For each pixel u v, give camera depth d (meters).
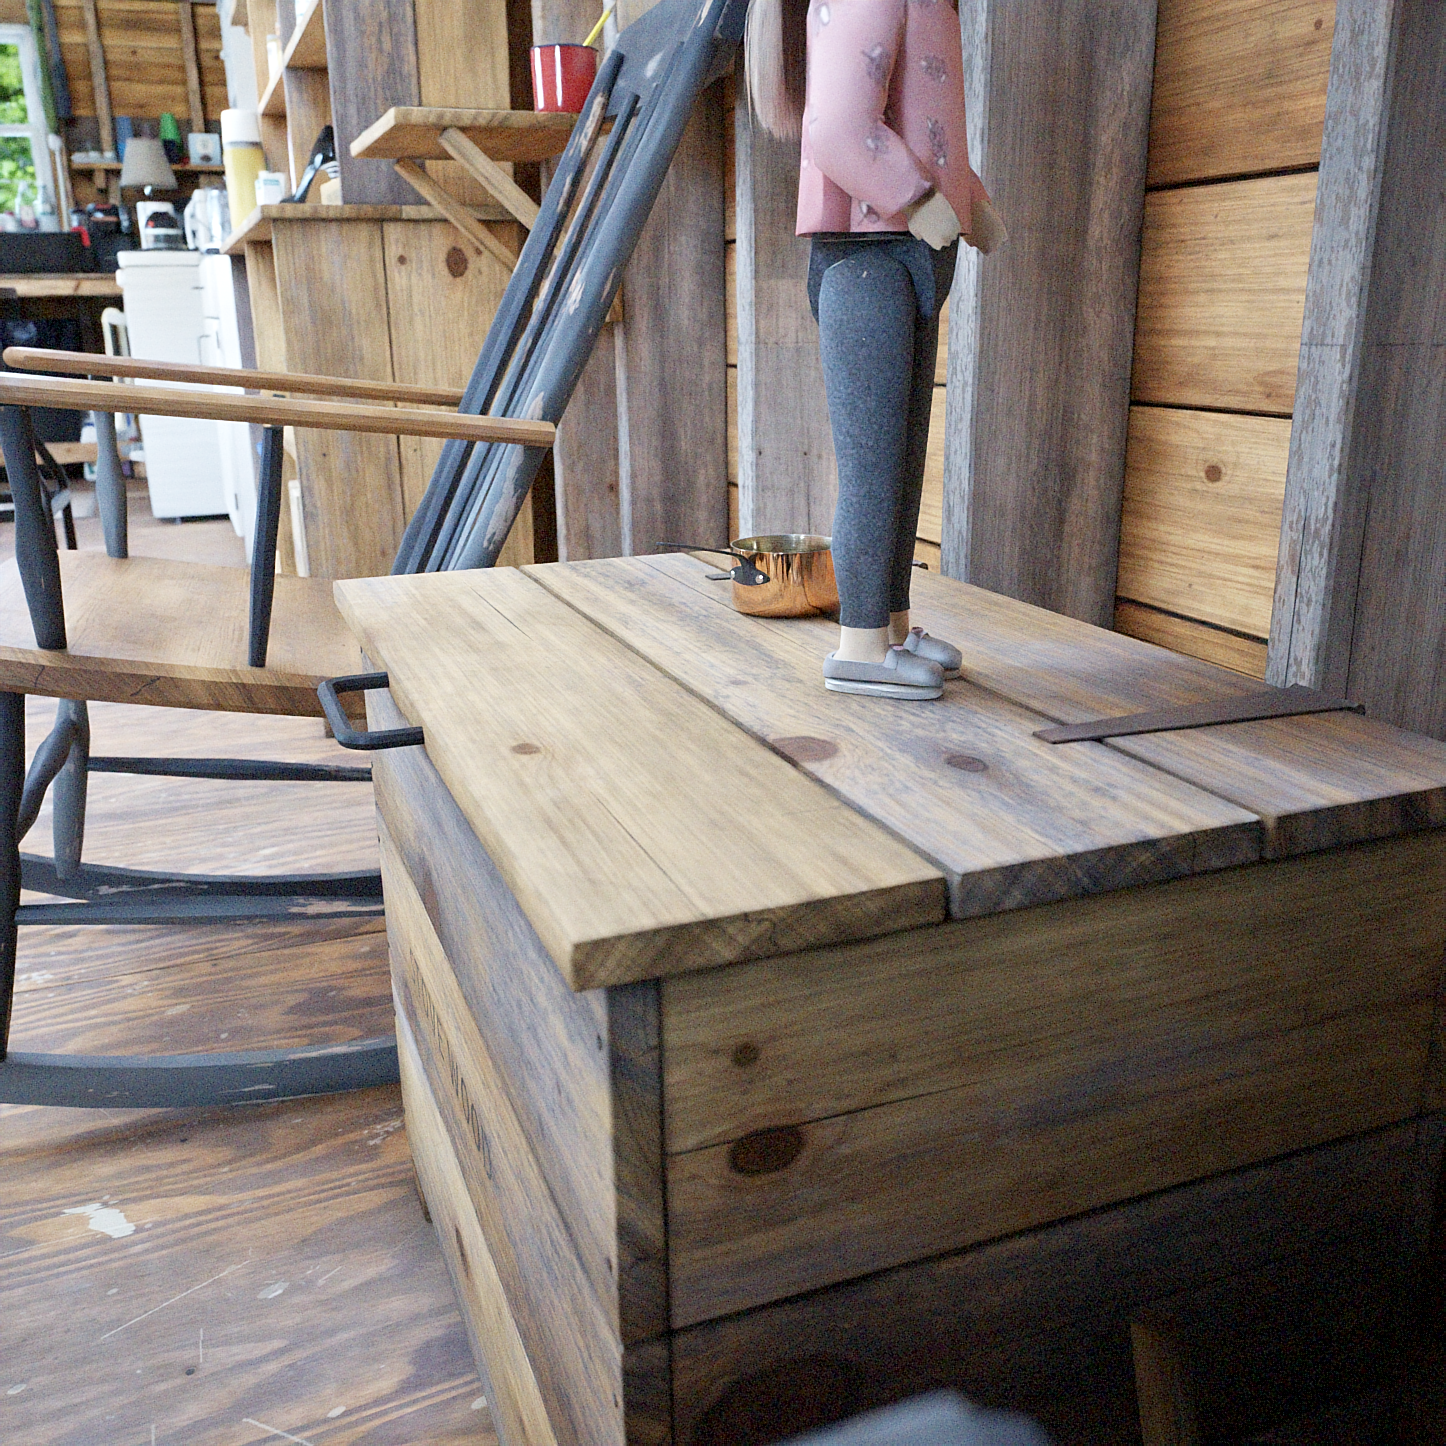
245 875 1.699
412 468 2.335
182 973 1.560
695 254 1.852
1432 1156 0.666
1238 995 0.587
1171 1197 0.606
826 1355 0.556
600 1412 0.564
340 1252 1.094
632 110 1.454
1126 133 1.049
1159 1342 0.555
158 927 1.677
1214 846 0.542
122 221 6.316
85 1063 1.237
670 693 0.735
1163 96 1.041
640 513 1.922
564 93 1.736
